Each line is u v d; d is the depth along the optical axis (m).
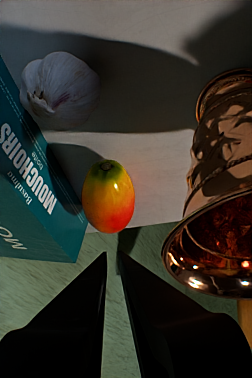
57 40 0.142
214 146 0.095
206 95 0.148
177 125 0.177
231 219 0.137
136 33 0.133
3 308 0.362
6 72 0.158
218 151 0.089
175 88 0.156
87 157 0.215
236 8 0.115
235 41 0.127
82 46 0.143
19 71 0.161
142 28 0.131
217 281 0.116
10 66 0.159
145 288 0.085
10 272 0.390
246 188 0.059
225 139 0.091
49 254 0.240
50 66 0.124
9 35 0.142
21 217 0.194
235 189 0.066
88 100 0.139
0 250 0.259
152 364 0.081
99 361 0.082
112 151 0.206
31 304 0.414
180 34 0.130
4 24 0.138
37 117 0.139
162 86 0.156
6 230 0.218
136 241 0.859
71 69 0.128
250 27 0.120
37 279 0.440
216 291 0.115
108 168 0.186
